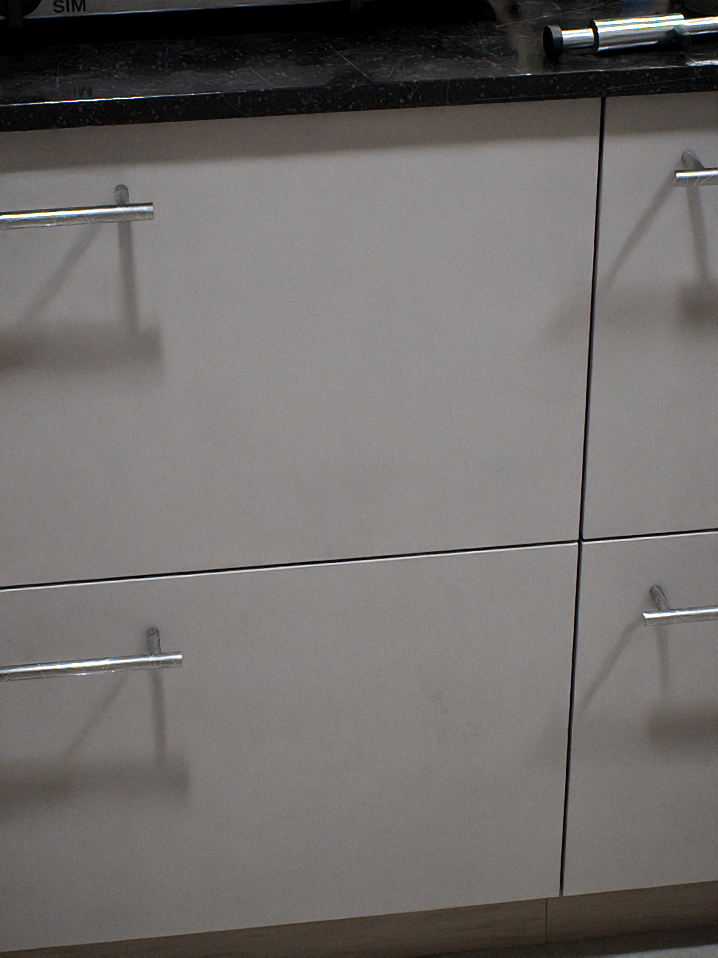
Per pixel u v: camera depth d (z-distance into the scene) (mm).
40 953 1868
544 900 1917
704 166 1508
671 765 1790
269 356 1539
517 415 1593
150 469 1574
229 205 1474
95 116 1415
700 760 1791
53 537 1593
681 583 1693
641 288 1552
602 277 1543
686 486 1646
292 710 1706
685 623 1714
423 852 1802
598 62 1462
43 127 1414
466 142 1474
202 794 1737
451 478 1614
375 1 1576
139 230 1475
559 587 1679
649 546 1671
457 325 1547
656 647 1723
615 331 1567
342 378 1557
